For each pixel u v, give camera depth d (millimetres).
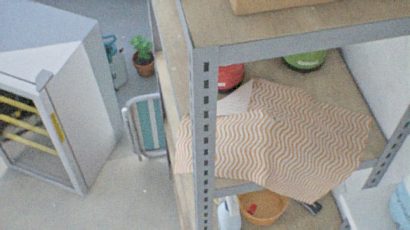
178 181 1971
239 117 1055
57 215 2446
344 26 686
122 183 2556
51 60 1921
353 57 1176
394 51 987
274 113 1039
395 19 694
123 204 2483
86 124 2261
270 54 696
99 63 2194
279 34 672
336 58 1224
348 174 1052
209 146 855
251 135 1016
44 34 2008
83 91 2133
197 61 670
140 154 2521
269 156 995
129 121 2201
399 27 710
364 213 876
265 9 694
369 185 1152
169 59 1221
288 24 684
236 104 1084
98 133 2417
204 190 986
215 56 670
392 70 1008
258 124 1017
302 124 1042
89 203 2486
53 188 2537
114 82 2902
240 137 1025
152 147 2513
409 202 791
